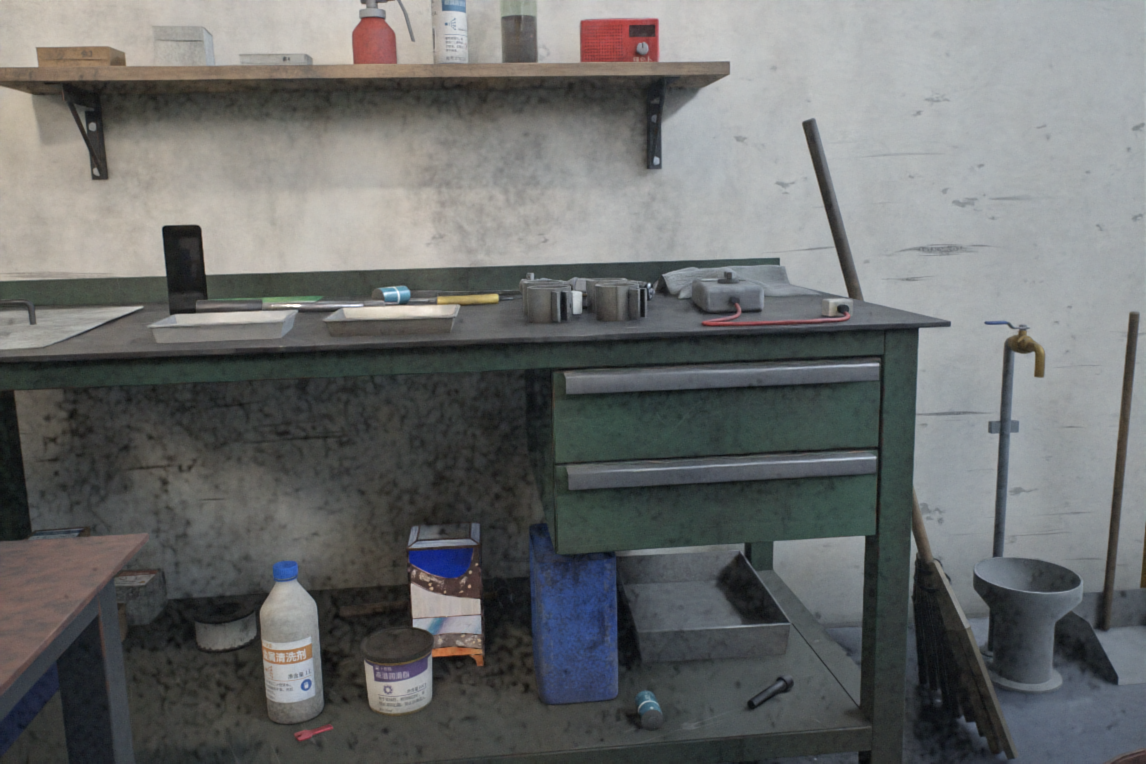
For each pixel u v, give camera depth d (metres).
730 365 1.339
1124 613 2.219
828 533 1.397
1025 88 2.084
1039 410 2.215
